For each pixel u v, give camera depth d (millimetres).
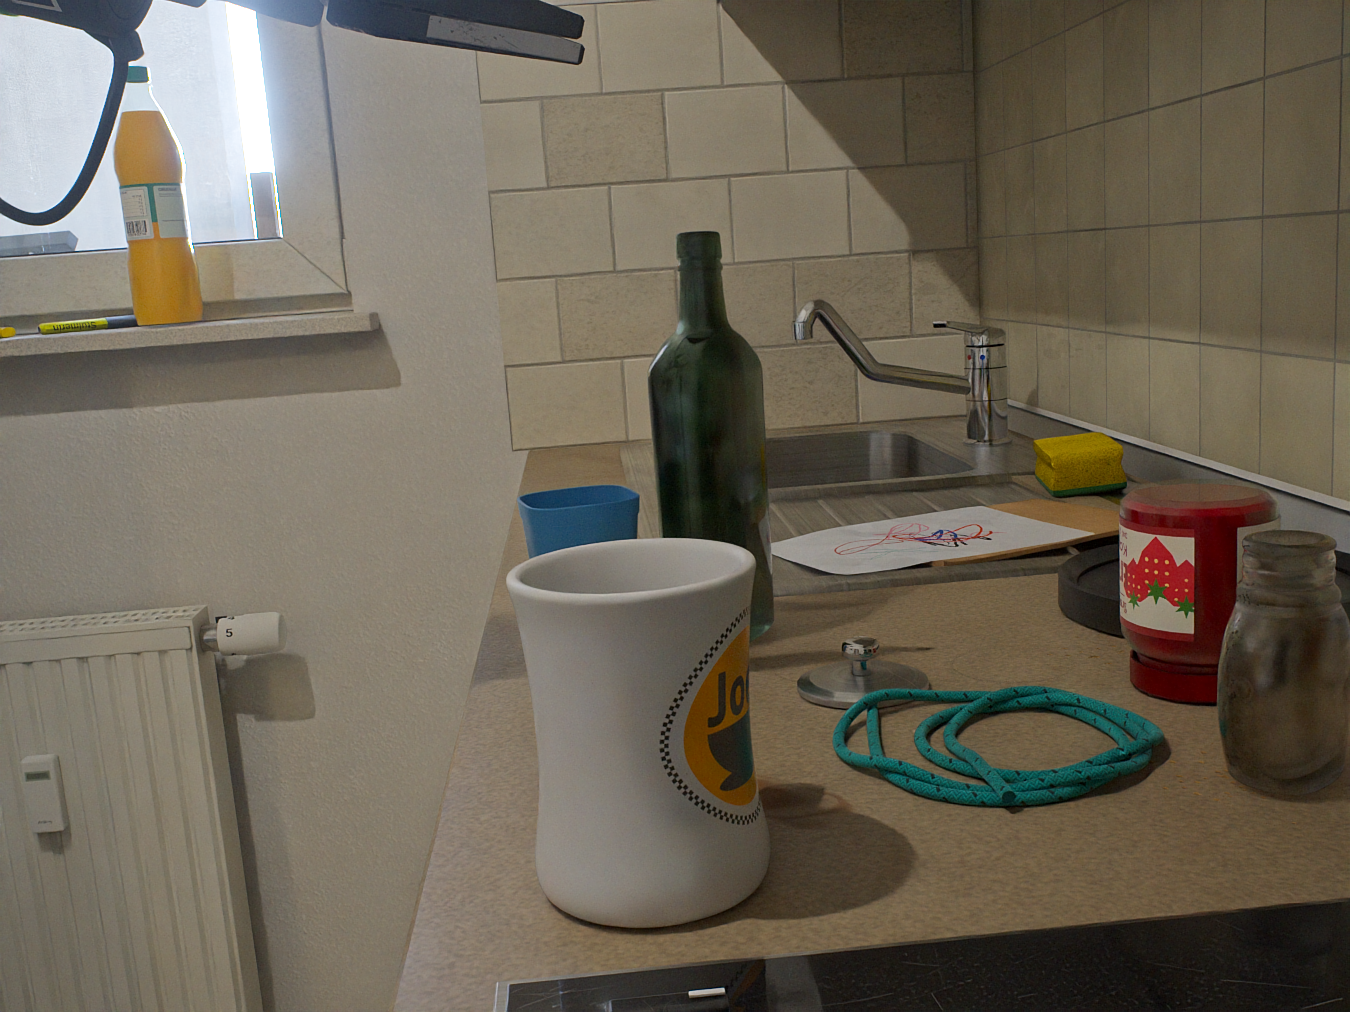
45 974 1686
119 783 1647
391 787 1776
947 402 1731
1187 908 447
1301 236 941
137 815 1663
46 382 1651
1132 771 549
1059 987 397
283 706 1746
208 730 1645
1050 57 1392
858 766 589
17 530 1682
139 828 1666
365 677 1746
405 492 1706
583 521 716
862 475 1654
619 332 1687
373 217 1641
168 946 1690
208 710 1652
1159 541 624
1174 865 478
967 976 406
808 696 677
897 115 1661
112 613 1670
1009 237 1569
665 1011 344
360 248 1647
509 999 411
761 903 471
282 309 1781
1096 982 398
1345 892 450
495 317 1673
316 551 1712
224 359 1660
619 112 1638
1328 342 918
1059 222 1405
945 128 1668
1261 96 979
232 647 1637
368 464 1696
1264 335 1003
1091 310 1337
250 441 1681
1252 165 1000
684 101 1641
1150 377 1210
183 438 1675
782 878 489
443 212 1646
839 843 514
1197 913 435
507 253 1660
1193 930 423
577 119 1636
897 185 1677
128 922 1684
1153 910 447
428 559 1723
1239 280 1034
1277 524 623
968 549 977
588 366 1692
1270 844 488
